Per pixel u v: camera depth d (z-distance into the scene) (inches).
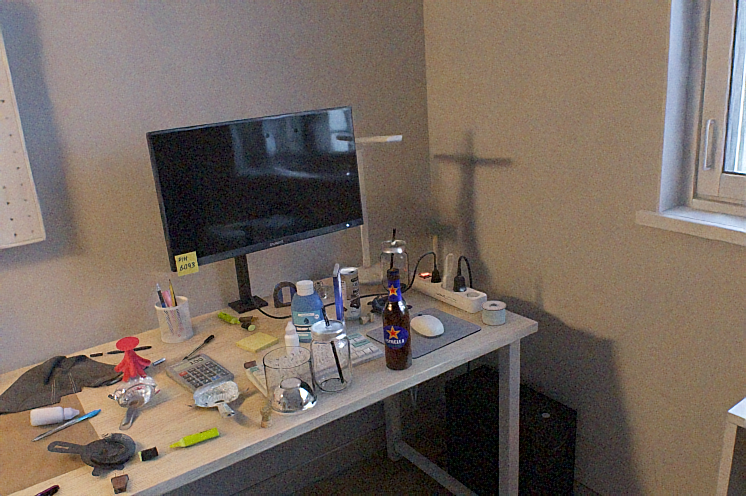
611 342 67.85
